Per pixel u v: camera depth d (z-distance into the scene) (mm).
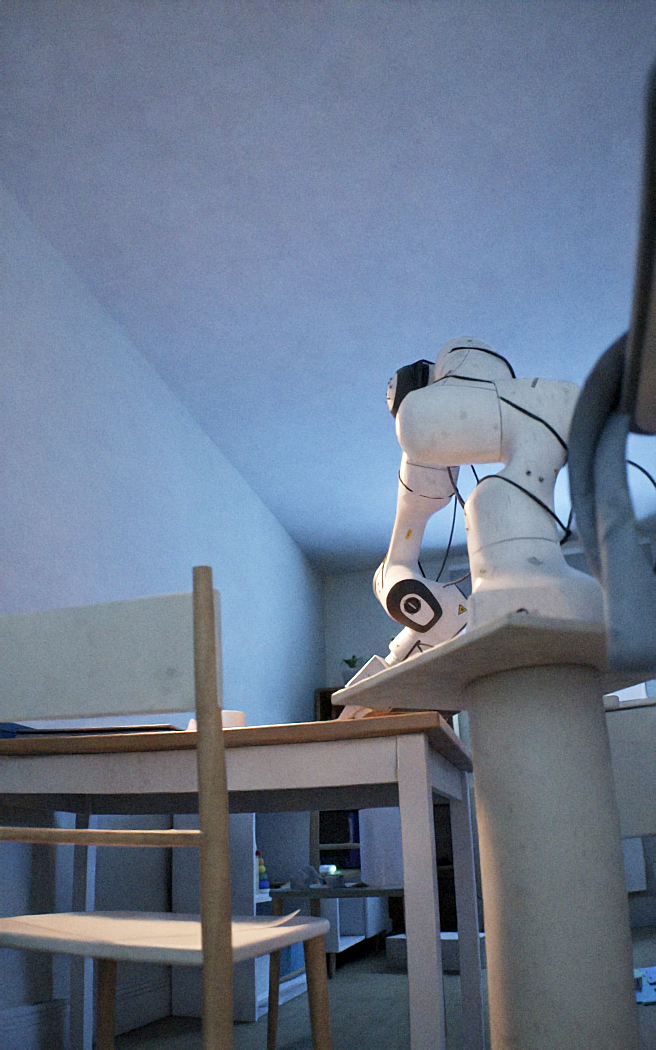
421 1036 901
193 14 1553
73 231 2191
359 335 2728
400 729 1063
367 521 4234
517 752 711
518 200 2124
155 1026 1984
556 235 2255
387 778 1077
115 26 1566
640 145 1903
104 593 2293
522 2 1522
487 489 856
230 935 668
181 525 2931
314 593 4724
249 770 1144
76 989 1680
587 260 2355
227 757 1163
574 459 529
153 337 2698
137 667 779
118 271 2370
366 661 4667
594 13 1533
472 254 2343
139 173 2002
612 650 474
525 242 2288
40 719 799
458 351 1072
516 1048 605
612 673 792
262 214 2174
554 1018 595
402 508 1409
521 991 622
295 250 2320
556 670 731
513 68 1700
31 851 1728
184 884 2316
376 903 3471
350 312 2608
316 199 2125
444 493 1331
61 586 2069
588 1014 590
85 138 1872
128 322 2612
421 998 923
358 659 4438
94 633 806
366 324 2671
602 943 620
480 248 2318
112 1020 982
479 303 2568
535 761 698
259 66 1700
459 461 931
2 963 1529
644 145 309
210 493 3276
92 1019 1769
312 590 4688
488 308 2592
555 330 2703
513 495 840
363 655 4689
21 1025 1508
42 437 2076
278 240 2277
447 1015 2049
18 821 1705
